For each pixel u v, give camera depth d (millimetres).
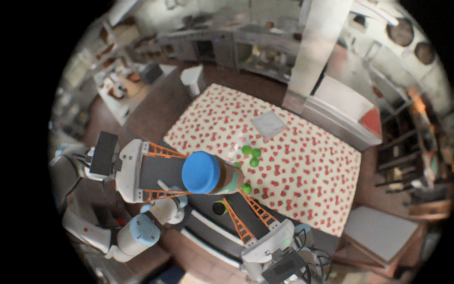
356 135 728
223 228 511
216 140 680
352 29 869
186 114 748
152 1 934
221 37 1387
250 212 547
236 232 507
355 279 605
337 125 773
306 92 682
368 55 1019
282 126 704
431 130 559
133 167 159
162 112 981
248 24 1319
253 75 2069
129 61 545
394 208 1148
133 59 2622
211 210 542
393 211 1130
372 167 1446
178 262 932
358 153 671
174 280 663
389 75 965
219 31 1279
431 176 452
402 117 1174
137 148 175
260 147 670
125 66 1041
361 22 508
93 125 1691
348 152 672
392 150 1208
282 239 201
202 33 1369
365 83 559
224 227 514
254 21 1462
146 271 470
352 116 642
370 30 699
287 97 804
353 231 628
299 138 697
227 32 1276
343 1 158
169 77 833
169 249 989
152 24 1776
